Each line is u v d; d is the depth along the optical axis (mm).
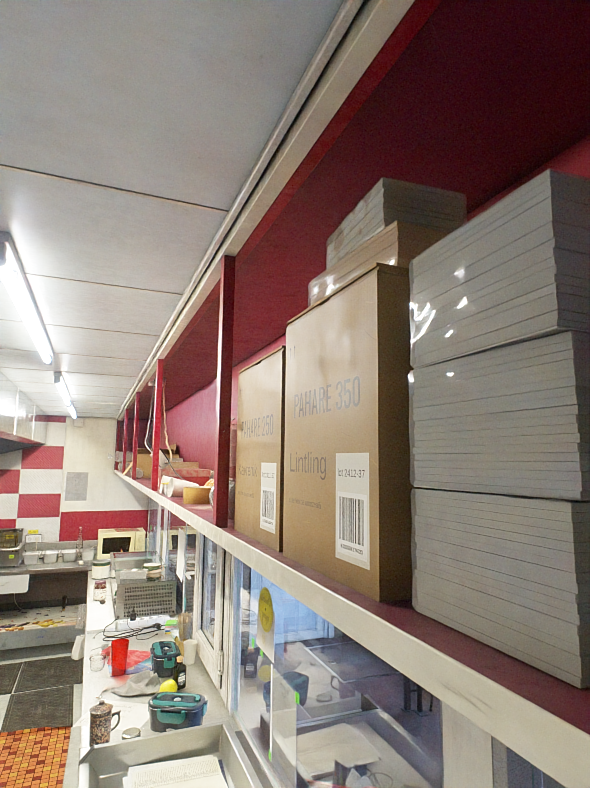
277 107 642
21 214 934
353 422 537
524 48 546
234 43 544
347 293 567
